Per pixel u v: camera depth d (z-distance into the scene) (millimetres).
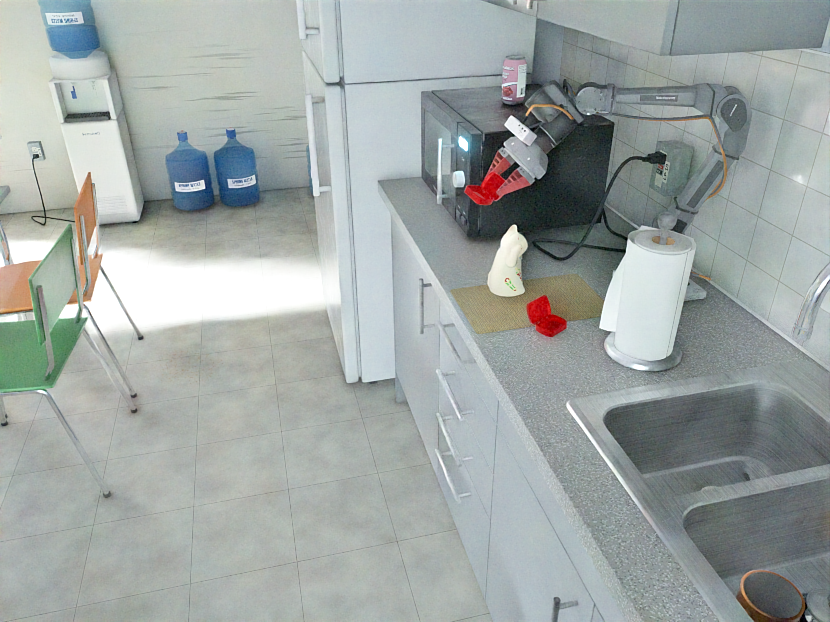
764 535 1053
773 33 1154
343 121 2206
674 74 1612
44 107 4174
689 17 1103
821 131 1220
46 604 1890
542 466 1087
